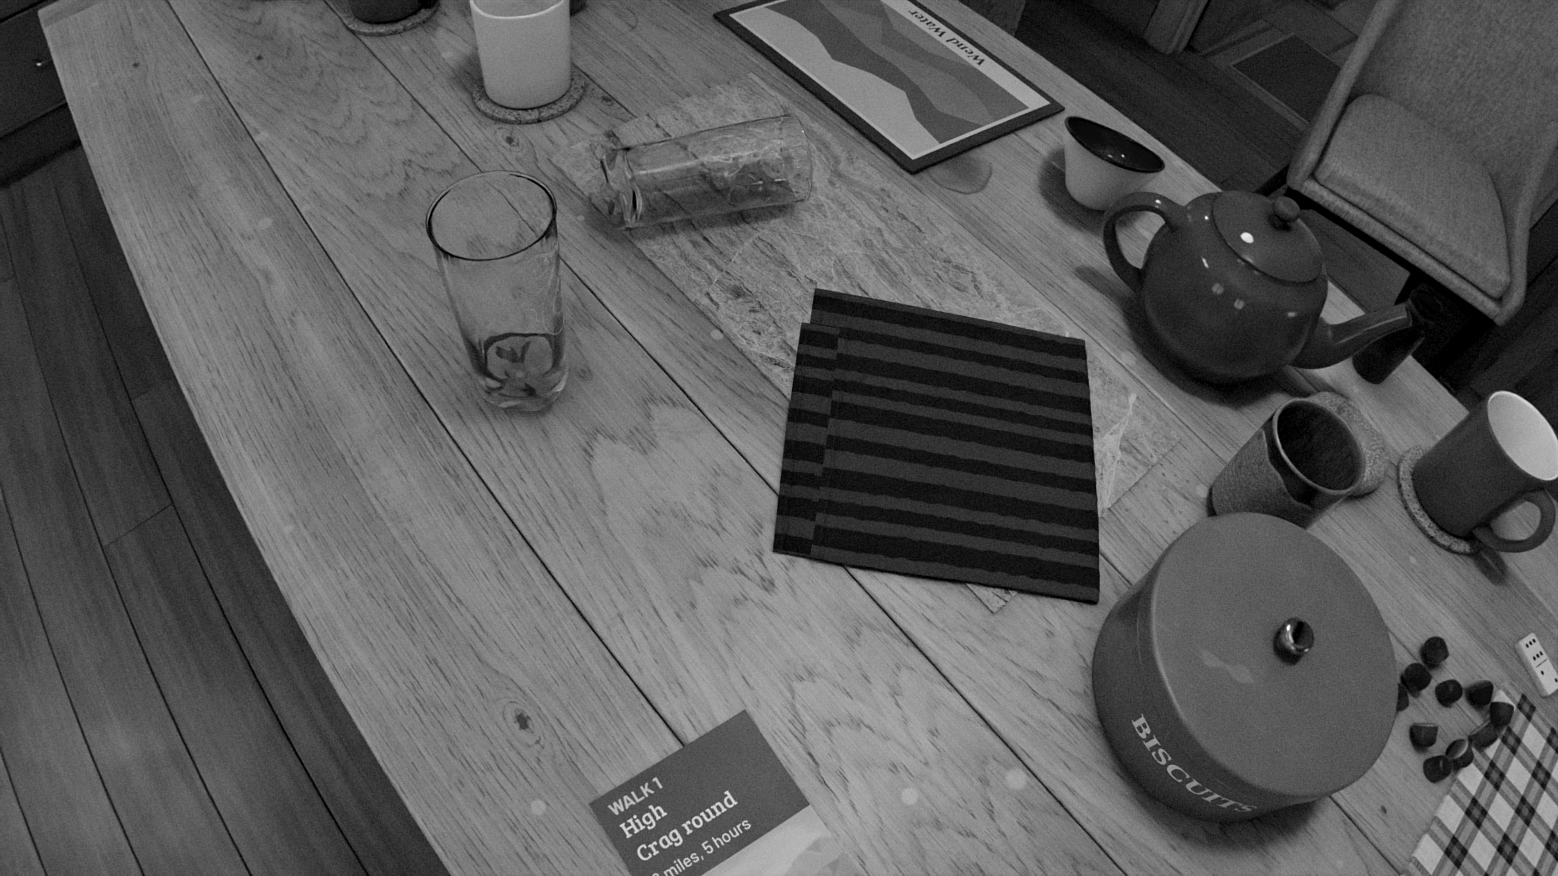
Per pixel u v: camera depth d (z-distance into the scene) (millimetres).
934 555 535
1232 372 597
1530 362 1532
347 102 702
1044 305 660
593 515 530
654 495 541
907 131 741
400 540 507
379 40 752
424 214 640
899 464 564
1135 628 466
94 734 1098
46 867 993
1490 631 562
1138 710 457
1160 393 631
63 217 1583
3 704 1092
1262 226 552
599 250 637
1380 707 431
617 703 475
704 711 479
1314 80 2401
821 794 463
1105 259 697
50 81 1527
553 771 453
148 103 687
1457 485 565
